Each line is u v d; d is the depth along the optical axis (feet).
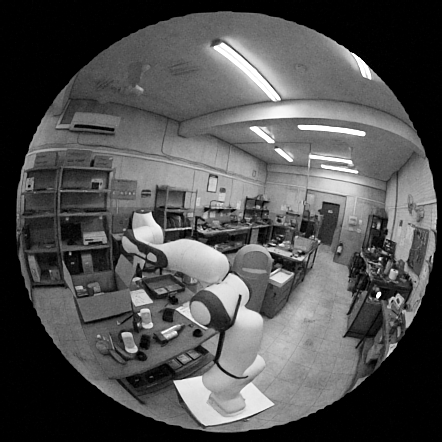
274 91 5.377
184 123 10.189
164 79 5.119
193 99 7.159
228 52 3.319
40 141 3.195
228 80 5.261
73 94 3.509
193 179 12.685
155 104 7.583
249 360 1.281
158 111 8.592
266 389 3.153
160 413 1.525
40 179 4.188
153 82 5.245
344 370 3.083
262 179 20.744
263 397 1.647
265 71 4.265
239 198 17.774
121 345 2.097
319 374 3.389
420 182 3.566
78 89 3.359
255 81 4.806
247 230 15.901
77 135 5.501
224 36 2.533
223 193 15.666
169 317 3.212
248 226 16.488
